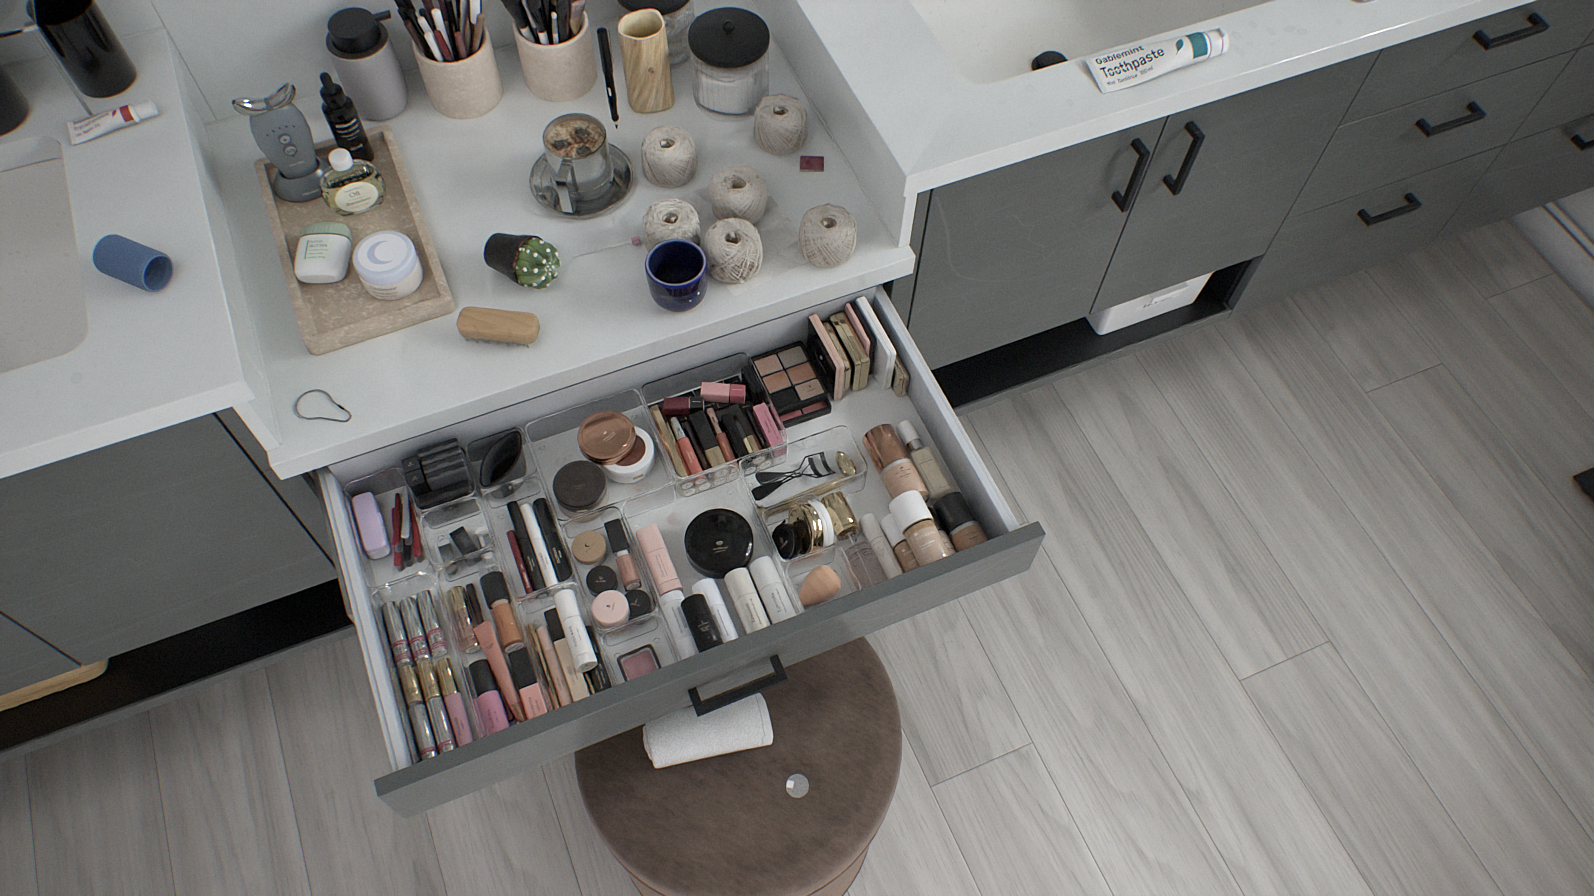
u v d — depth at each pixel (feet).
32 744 5.282
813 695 4.895
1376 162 5.897
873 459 4.699
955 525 4.518
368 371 4.436
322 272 4.524
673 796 4.670
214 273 4.019
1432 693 6.516
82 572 4.397
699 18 4.970
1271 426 7.381
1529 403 7.522
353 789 6.094
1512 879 6.020
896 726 4.876
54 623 4.591
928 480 4.683
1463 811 6.190
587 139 4.762
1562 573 6.913
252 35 4.802
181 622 4.951
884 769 4.768
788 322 4.833
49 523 4.093
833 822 4.642
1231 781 6.237
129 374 3.803
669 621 4.319
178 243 4.081
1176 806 6.163
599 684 4.216
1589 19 5.569
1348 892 5.966
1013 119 4.496
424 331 4.536
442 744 4.085
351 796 6.075
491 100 5.106
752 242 4.593
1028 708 6.410
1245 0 5.301
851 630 4.327
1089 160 4.844
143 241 4.082
